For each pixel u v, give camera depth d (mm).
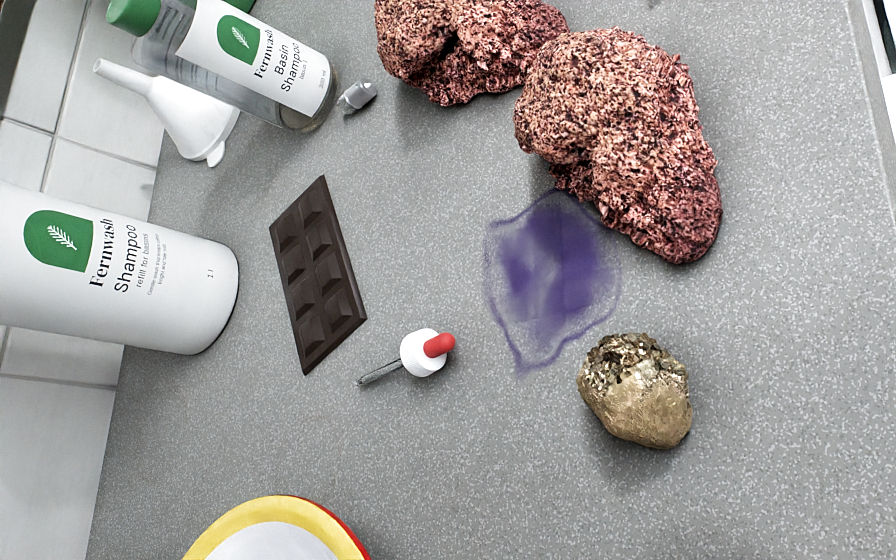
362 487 464
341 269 532
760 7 409
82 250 513
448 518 422
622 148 371
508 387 426
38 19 697
